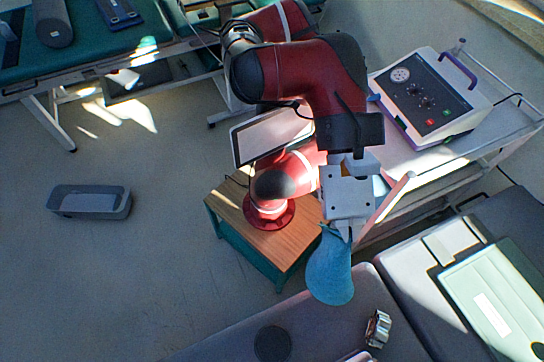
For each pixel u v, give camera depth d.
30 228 1.565
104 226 1.574
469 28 1.121
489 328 0.751
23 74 1.295
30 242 1.524
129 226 1.575
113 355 1.259
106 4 1.499
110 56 1.420
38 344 1.276
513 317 0.766
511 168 1.167
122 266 1.462
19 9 1.550
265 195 0.853
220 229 1.410
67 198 1.646
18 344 1.274
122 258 1.484
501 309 0.776
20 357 1.247
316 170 0.813
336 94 0.389
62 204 1.626
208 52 1.867
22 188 1.695
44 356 1.252
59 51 1.350
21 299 1.375
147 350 1.271
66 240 1.531
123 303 1.371
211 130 1.928
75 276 1.434
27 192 1.681
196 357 0.731
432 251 0.870
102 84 1.829
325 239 0.597
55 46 1.338
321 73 0.411
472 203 1.407
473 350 0.738
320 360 0.728
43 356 1.252
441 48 1.264
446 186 1.087
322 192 0.462
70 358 1.251
